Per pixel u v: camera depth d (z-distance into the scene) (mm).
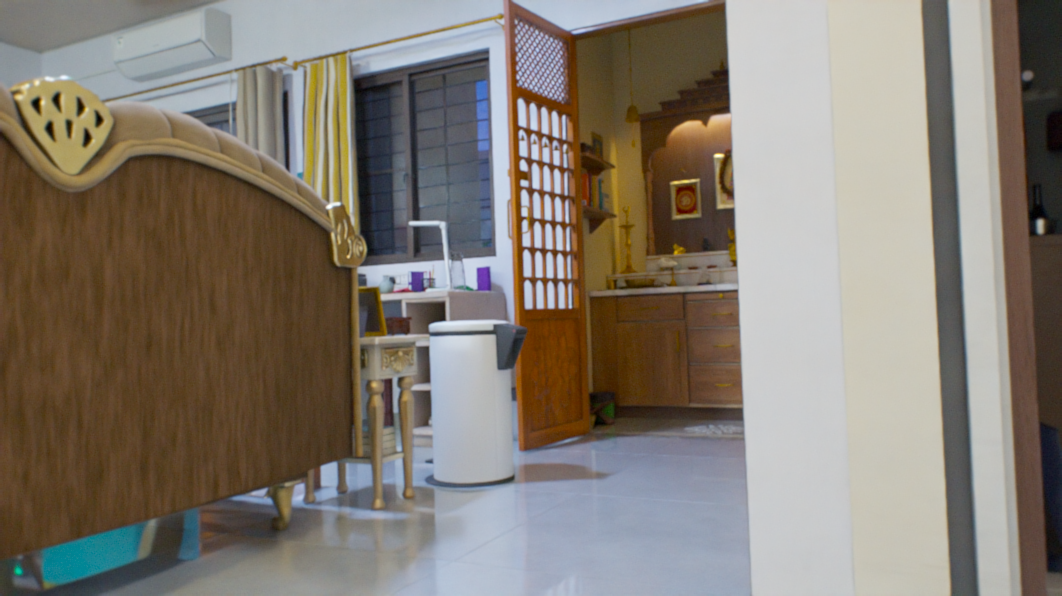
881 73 927
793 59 972
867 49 934
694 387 4456
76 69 5904
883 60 926
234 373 1968
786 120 975
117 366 1665
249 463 2008
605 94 5168
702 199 5016
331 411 2357
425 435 3863
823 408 952
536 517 2401
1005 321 899
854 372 937
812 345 959
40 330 1522
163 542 2263
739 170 1000
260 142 4807
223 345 1936
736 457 3288
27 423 1495
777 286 978
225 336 1943
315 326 2289
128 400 1687
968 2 889
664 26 5155
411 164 4623
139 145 1708
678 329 4501
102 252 1641
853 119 940
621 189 5274
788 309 972
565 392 3882
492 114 4318
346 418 2439
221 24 5124
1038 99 4382
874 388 927
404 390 2725
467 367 2887
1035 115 4390
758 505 985
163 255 1778
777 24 981
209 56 5119
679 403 4494
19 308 1489
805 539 960
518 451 3632
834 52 950
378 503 2562
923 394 904
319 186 4606
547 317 3781
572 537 2167
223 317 1939
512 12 3656
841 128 946
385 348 2587
